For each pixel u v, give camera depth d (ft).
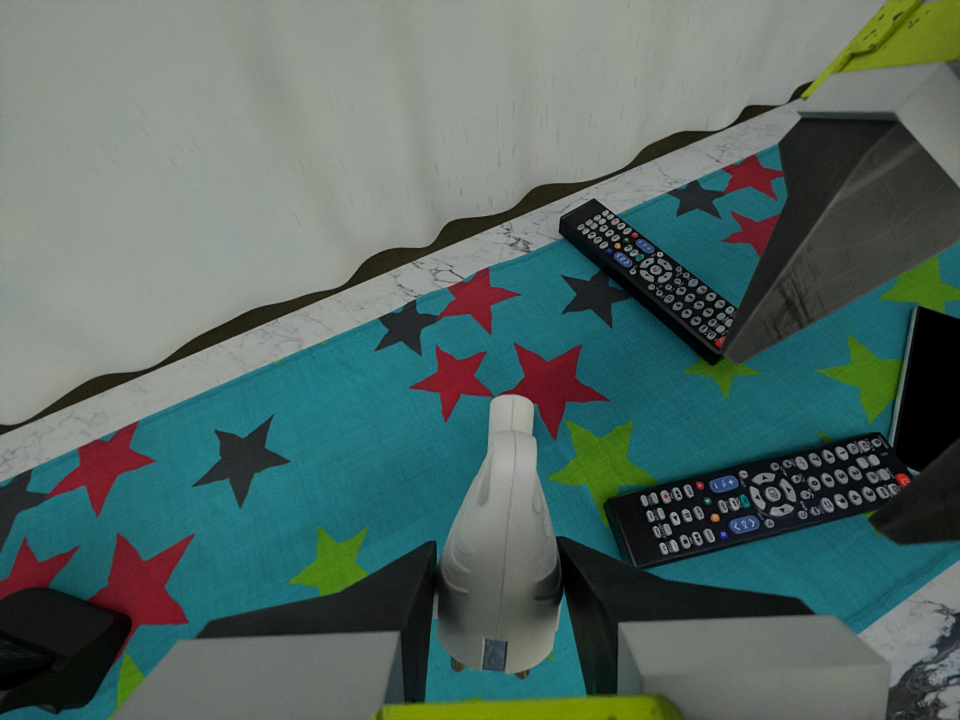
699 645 0.236
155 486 1.168
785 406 1.159
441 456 1.155
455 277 1.460
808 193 0.373
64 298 1.098
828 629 0.244
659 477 1.090
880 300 1.297
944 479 0.220
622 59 1.320
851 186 0.340
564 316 1.347
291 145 1.102
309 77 1.049
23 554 1.103
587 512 1.060
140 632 0.998
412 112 1.195
